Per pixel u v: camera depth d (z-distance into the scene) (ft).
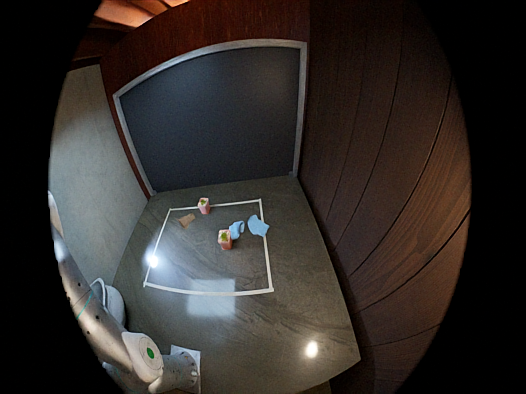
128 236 3.120
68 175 0.990
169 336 1.361
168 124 2.930
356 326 1.548
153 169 3.516
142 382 0.295
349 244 2.025
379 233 1.335
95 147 1.908
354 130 1.712
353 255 1.897
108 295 1.025
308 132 3.368
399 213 1.014
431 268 0.494
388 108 1.020
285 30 2.387
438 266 0.414
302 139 4.058
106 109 2.194
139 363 0.362
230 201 3.606
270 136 3.544
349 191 2.006
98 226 1.906
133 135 2.800
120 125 2.600
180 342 1.341
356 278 1.767
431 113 0.488
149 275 2.054
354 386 1.051
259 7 2.037
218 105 2.944
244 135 3.445
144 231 2.844
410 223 0.846
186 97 2.692
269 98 3.010
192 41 2.196
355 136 1.712
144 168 3.429
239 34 2.339
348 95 1.685
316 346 1.328
